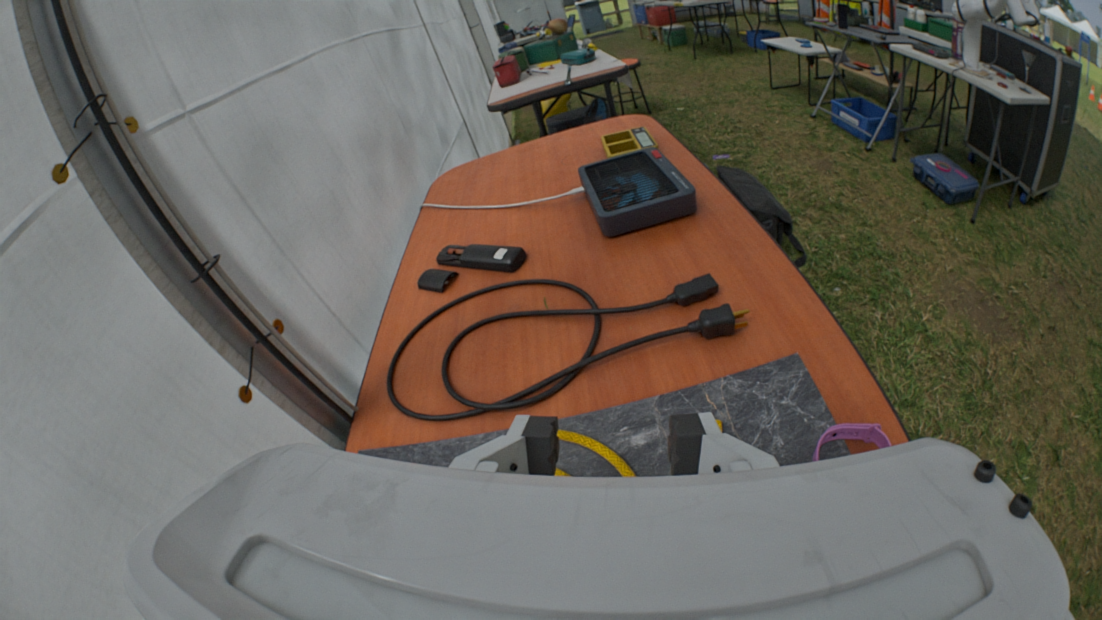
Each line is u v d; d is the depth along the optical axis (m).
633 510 0.068
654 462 0.304
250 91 0.388
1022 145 0.833
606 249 0.539
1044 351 0.560
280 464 0.082
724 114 2.505
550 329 0.460
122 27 0.169
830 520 0.052
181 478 0.214
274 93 0.440
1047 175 0.750
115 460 0.156
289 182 0.463
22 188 0.095
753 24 5.330
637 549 0.057
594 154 0.786
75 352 0.145
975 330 0.795
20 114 0.078
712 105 2.694
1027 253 0.810
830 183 1.602
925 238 1.148
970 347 0.772
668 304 0.432
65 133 0.133
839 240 1.315
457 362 0.466
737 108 2.542
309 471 0.082
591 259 0.533
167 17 0.230
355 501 0.072
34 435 0.088
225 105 0.346
